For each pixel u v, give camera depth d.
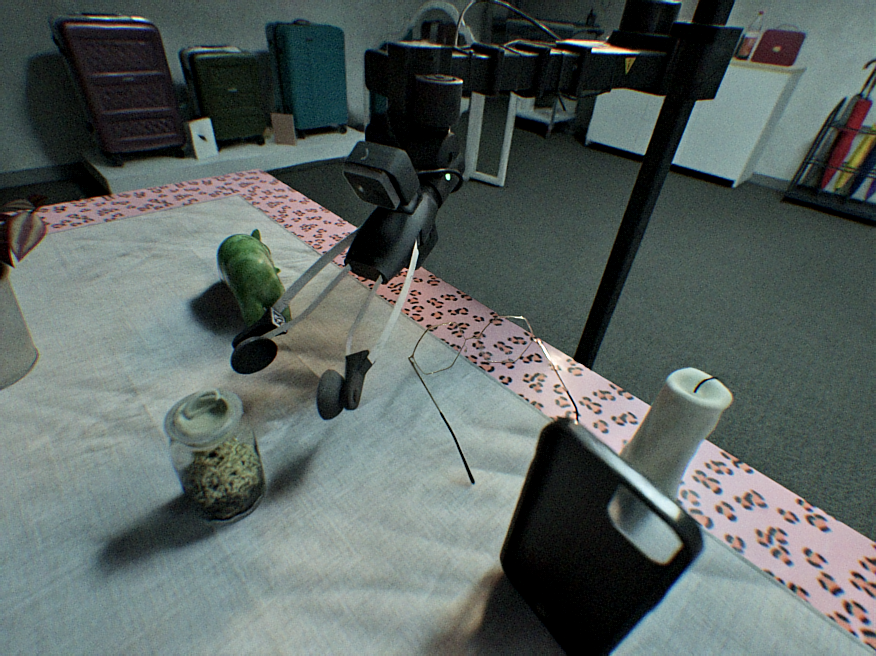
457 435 0.415
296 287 0.410
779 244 2.595
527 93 0.560
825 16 2.943
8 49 2.197
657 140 0.744
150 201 0.780
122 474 0.357
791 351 1.747
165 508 0.337
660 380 1.550
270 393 0.439
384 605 0.296
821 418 1.459
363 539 0.330
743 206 3.084
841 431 1.418
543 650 0.282
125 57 2.151
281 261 0.646
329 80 2.930
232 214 0.760
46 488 0.343
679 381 0.338
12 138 2.356
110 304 0.534
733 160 3.253
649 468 0.362
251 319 0.486
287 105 2.881
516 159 3.585
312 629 0.282
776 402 1.504
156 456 0.373
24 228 0.382
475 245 2.286
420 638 0.282
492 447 0.406
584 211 2.782
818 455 1.331
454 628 0.288
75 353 0.463
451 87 0.389
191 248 0.657
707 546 0.346
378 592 0.302
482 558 0.325
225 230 0.711
